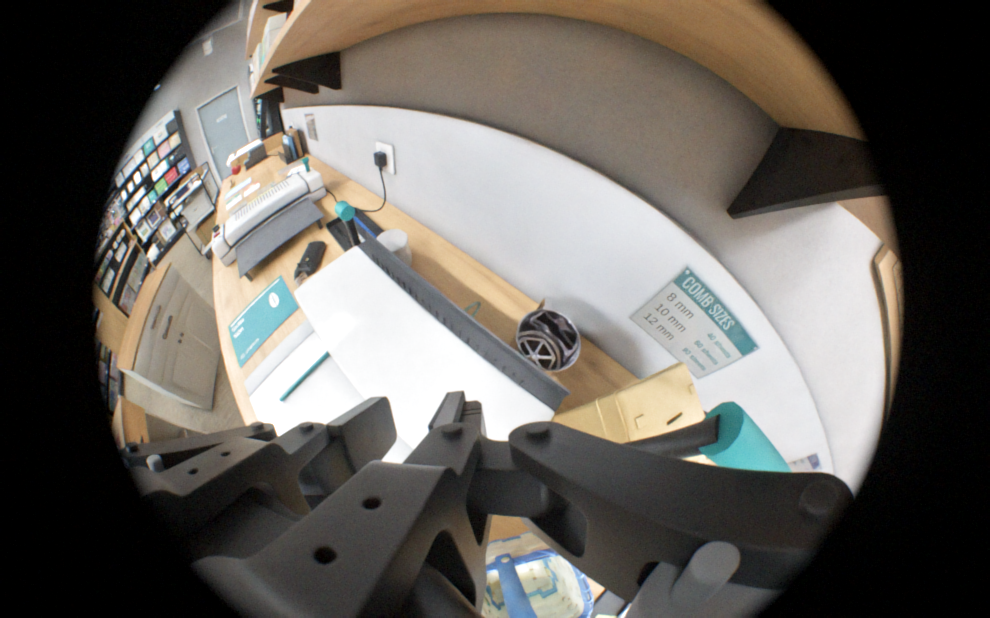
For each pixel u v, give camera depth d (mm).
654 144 186
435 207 494
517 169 314
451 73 251
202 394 567
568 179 278
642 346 373
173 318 398
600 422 226
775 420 194
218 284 335
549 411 257
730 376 259
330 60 276
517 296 491
